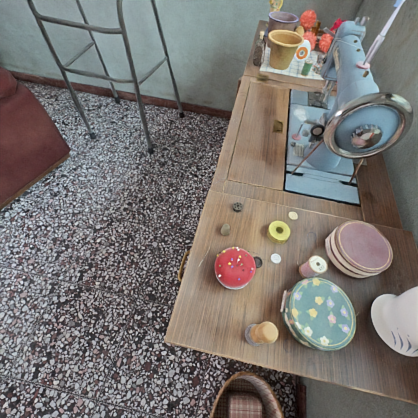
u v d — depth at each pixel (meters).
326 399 0.736
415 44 0.668
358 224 0.414
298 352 0.338
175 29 1.421
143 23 1.429
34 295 1.064
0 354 0.936
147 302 1.079
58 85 1.944
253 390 0.919
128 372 0.931
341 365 0.333
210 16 1.328
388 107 0.348
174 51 1.531
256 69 0.830
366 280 0.405
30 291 1.072
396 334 0.318
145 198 1.398
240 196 0.513
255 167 0.564
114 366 0.939
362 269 0.369
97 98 1.911
